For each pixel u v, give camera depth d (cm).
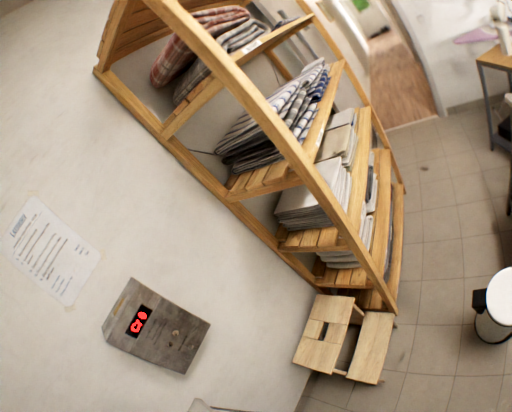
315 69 95.0
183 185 82.4
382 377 92.3
